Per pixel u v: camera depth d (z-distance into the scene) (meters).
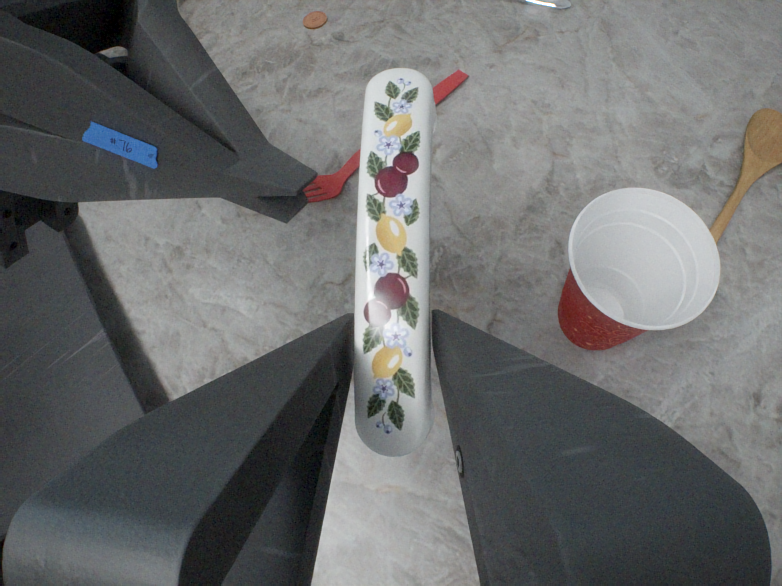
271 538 0.075
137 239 0.407
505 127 0.406
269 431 0.060
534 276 0.356
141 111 0.094
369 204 0.099
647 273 0.297
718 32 0.424
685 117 0.392
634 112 0.398
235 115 0.113
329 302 0.366
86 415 0.317
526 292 0.352
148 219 0.413
